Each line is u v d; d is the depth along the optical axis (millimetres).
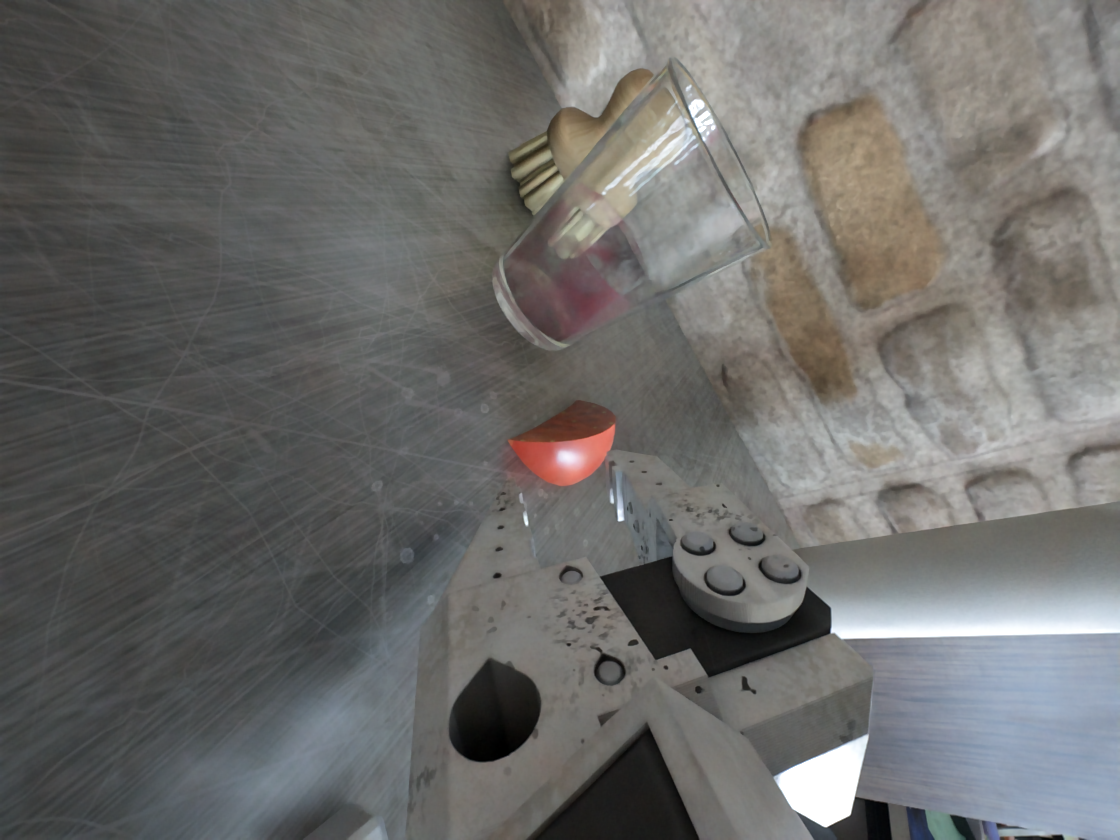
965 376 287
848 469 354
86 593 78
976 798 620
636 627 70
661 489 117
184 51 126
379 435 129
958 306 278
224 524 95
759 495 361
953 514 329
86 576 78
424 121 199
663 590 77
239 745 85
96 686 75
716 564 72
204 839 78
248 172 128
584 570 78
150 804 75
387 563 118
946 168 255
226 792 82
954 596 228
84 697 73
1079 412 268
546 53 330
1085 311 249
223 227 117
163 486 90
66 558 77
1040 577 208
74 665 74
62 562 77
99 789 71
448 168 200
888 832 866
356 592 110
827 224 291
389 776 102
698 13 276
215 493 96
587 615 68
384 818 98
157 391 95
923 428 315
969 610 225
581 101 333
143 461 89
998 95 232
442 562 130
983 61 229
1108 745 504
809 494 379
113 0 116
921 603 237
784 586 66
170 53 123
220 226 117
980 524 241
